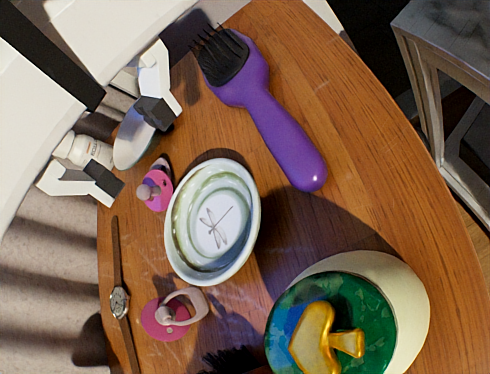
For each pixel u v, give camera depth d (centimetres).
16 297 24.1
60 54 7.3
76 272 34.5
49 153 8.9
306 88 21.2
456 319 10.2
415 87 39.1
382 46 99.5
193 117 29.8
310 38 22.4
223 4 47.2
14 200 8.1
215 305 20.8
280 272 18.3
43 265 30.6
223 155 25.0
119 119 55.1
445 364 9.5
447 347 9.9
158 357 23.1
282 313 10.9
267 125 20.3
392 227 14.4
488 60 19.0
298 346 9.2
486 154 47.1
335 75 19.7
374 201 15.6
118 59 9.8
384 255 12.0
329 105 19.4
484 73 19.5
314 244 17.3
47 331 26.2
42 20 6.7
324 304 9.3
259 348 17.3
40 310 26.5
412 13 26.8
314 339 8.9
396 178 15.0
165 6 10.2
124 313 27.1
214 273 19.9
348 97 18.5
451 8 22.6
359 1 112.5
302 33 23.2
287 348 9.6
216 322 20.3
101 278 33.9
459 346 9.4
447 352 9.8
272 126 19.9
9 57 6.3
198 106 29.8
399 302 8.8
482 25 19.4
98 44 8.8
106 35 8.9
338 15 119.3
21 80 6.9
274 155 19.4
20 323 23.7
